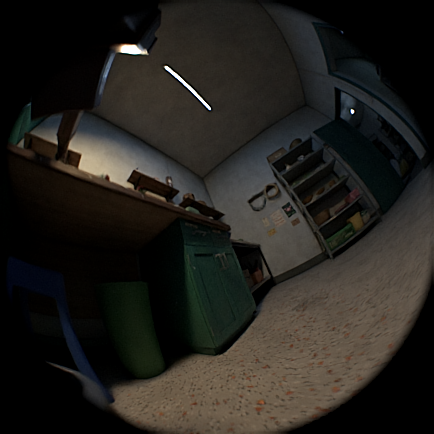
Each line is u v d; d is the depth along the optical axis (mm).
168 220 781
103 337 404
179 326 592
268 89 1747
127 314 373
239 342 521
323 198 1598
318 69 834
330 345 182
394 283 135
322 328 300
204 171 3330
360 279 405
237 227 2586
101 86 171
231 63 1208
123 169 1356
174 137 2254
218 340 465
